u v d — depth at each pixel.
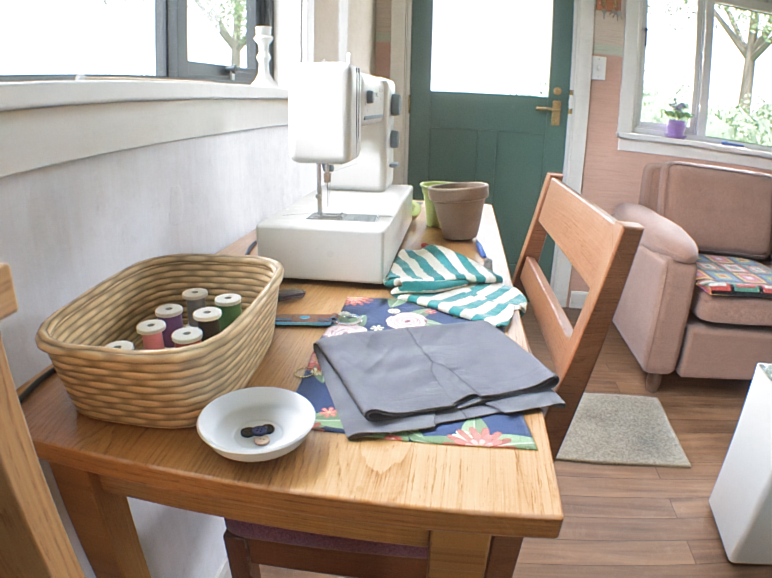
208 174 0.881
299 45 1.298
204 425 0.377
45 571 0.173
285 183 1.295
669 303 1.697
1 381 0.155
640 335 1.858
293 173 1.351
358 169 0.948
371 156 0.937
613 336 2.347
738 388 1.872
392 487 0.347
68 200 0.536
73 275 0.557
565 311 2.631
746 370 1.725
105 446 0.370
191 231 0.840
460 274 0.728
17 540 0.169
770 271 1.903
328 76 0.644
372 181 0.952
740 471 1.116
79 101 0.470
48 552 0.174
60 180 0.518
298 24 1.279
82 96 0.472
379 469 0.365
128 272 0.533
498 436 0.403
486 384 0.462
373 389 0.447
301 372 0.496
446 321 0.617
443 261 0.779
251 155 1.063
